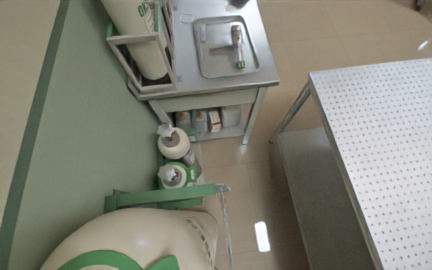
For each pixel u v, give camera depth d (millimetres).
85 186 433
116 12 492
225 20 936
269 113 1702
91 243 213
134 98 798
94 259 199
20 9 320
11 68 295
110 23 564
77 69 453
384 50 1953
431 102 782
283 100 1749
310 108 1715
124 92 706
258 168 1525
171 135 810
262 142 1604
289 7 2204
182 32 915
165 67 729
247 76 815
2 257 250
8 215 265
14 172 281
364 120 756
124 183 622
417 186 661
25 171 298
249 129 1305
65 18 431
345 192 1229
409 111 768
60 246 227
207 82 807
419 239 600
